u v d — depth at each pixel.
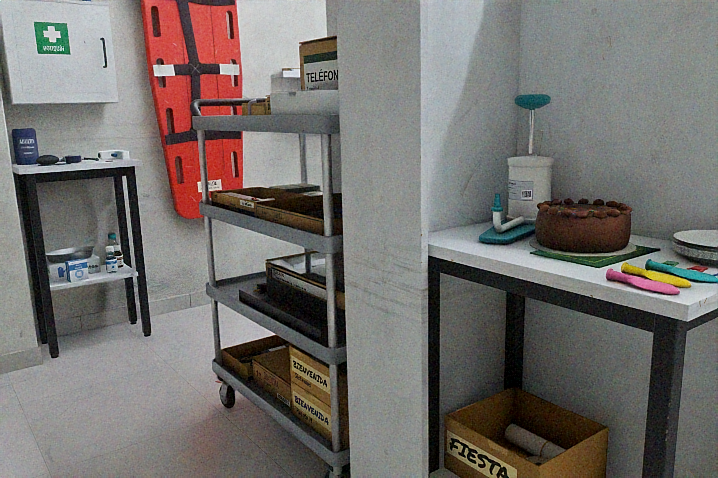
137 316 2.959
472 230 1.263
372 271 1.258
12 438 1.897
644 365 1.222
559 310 1.368
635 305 0.828
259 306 1.686
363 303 1.301
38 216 2.396
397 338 1.223
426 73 1.067
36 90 2.420
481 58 1.288
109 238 2.766
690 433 1.166
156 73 2.741
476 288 1.392
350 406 1.404
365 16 1.157
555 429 1.323
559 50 1.273
